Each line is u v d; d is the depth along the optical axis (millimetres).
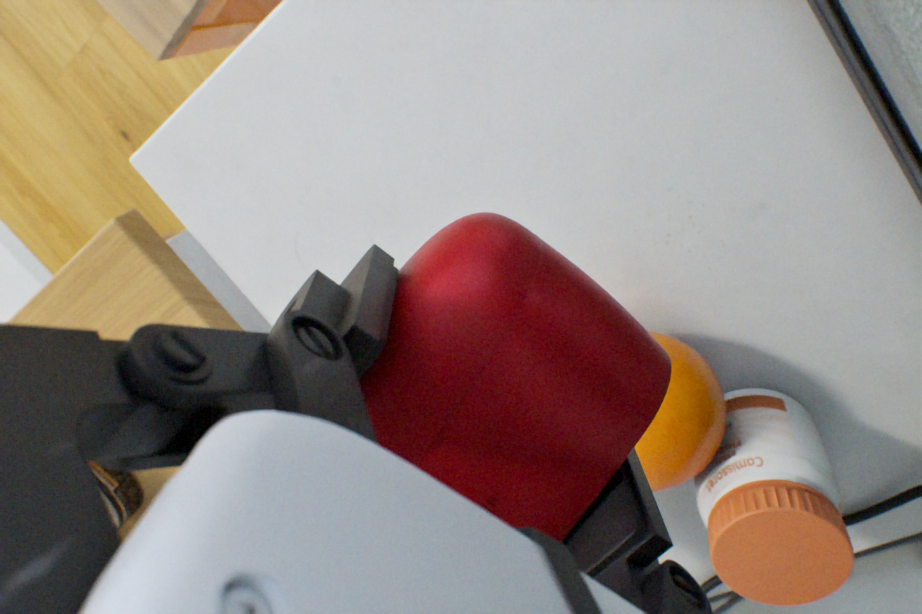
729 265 336
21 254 1462
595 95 316
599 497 147
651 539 131
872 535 384
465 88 328
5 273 1491
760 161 312
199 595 51
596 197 336
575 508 143
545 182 339
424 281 131
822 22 273
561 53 311
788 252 327
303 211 378
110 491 516
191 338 90
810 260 326
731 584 307
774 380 357
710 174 319
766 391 354
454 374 130
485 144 338
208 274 485
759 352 352
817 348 344
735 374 361
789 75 294
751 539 293
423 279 131
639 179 328
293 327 106
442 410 132
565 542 147
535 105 324
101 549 65
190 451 96
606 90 314
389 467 80
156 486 538
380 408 132
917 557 390
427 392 131
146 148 383
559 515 143
